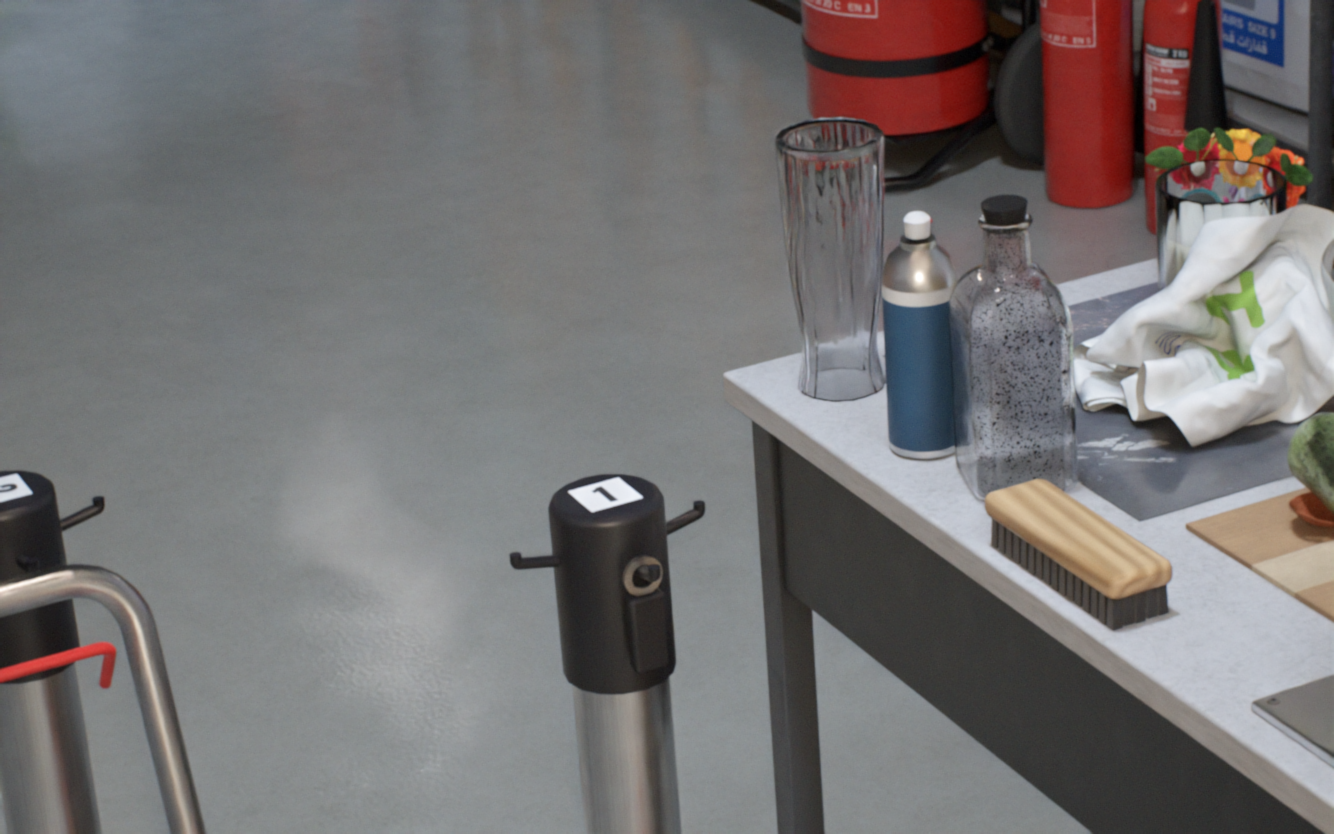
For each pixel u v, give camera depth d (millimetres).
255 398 4635
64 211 5392
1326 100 4585
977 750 3611
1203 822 2120
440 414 4540
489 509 4253
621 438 4426
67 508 4345
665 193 5275
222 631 3993
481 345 4754
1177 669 2101
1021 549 2239
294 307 4938
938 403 2390
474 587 4054
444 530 4206
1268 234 2425
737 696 3759
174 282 5066
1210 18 4732
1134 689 2119
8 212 5406
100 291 5053
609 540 2015
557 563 2039
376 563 4133
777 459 2580
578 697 2083
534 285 4952
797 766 2692
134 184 5489
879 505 2388
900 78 5151
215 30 6252
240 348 4806
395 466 4394
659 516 2033
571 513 2022
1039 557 2219
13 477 2127
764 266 4958
